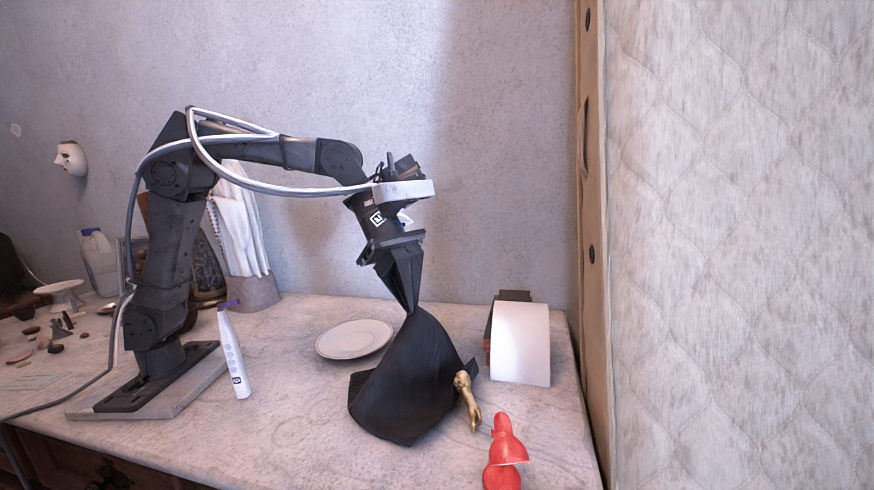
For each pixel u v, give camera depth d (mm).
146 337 523
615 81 388
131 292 610
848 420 320
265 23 790
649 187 371
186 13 847
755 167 344
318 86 794
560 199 702
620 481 381
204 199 532
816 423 327
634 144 377
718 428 346
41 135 1147
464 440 418
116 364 598
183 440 451
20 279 1293
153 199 474
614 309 389
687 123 360
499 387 509
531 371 506
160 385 533
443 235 804
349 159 469
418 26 692
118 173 1084
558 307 768
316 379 562
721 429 346
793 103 334
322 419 471
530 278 769
